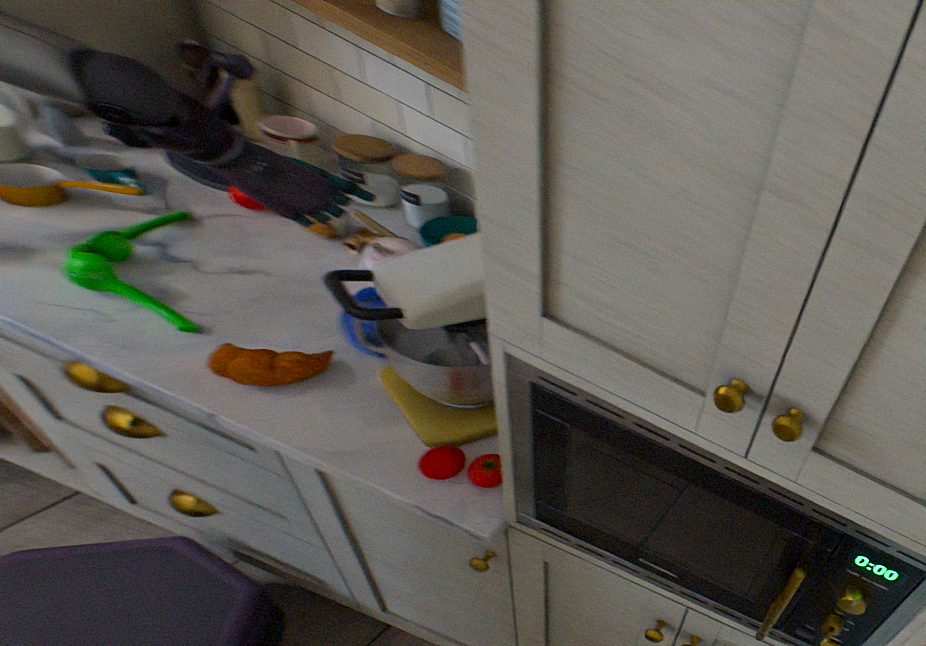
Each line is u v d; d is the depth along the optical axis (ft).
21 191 2.781
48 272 2.661
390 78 3.560
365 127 3.829
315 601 4.369
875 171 1.286
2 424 3.942
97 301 2.663
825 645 2.764
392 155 3.724
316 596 4.393
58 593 3.290
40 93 1.789
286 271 3.208
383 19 2.754
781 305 1.576
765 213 1.414
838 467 1.938
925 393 1.682
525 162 1.485
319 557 3.645
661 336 1.790
